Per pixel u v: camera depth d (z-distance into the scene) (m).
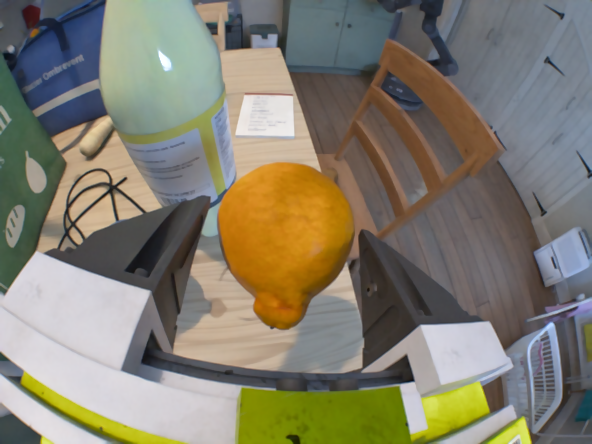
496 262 1.190
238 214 0.092
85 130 0.386
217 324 0.249
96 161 0.343
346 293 0.282
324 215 0.091
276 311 0.096
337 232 0.095
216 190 0.222
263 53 0.580
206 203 0.095
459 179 0.368
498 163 1.711
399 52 0.440
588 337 0.655
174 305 0.071
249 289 0.101
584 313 0.717
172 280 0.066
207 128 0.160
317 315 0.266
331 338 0.255
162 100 0.117
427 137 1.672
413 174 1.437
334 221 0.093
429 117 1.843
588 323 0.708
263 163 0.365
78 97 0.331
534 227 1.383
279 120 0.410
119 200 0.310
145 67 0.097
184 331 0.240
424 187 1.395
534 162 1.302
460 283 1.103
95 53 0.269
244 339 0.245
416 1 0.958
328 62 1.828
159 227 0.072
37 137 0.229
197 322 0.247
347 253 0.106
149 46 0.090
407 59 0.431
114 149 0.360
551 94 0.920
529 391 0.597
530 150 1.316
